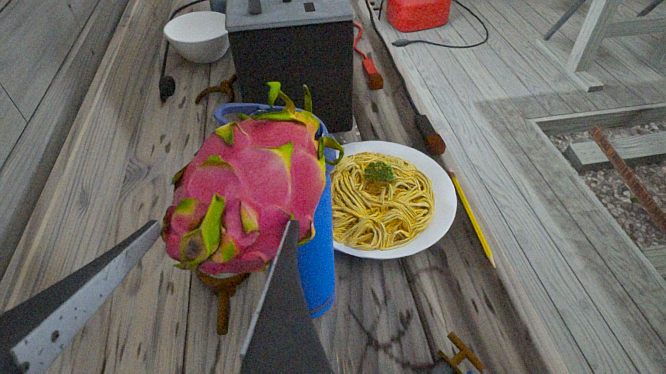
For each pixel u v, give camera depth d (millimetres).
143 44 808
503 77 2450
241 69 587
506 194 1804
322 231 367
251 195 184
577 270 1532
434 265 513
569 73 2435
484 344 443
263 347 104
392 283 497
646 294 1458
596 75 2438
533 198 1784
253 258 184
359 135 696
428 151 654
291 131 217
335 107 658
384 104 752
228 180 182
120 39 698
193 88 806
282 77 606
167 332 462
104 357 445
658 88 2329
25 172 464
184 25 886
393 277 503
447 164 638
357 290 492
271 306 121
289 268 143
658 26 2290
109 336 461
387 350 441
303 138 221
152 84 820
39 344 115
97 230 527
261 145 200
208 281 487
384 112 735
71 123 577
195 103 771
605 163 2068
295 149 209
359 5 1053
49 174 509
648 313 1409
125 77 691
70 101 582
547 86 2372
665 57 2421
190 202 172
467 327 456
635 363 1296
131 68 725
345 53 594
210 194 180
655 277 1506
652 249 1758
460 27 2909
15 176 446
